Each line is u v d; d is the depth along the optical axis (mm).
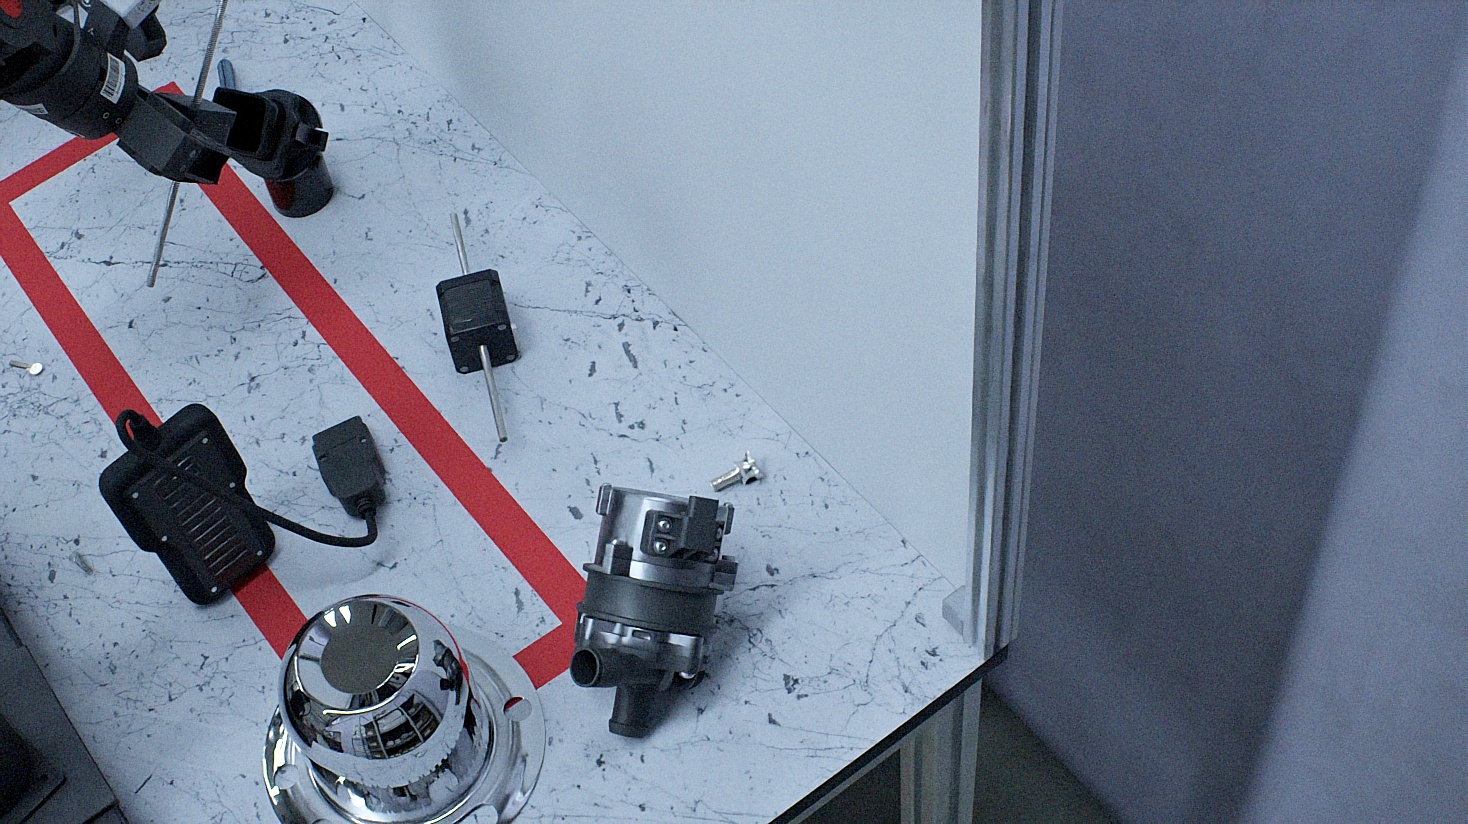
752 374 1197
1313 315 1185
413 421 1220
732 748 1061
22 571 1175
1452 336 1073
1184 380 1366
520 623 1122
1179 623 1578
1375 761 1410
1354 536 1277
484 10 1237
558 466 1189
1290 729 1504
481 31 1265
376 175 1359
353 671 992
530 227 1314
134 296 1310
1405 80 991
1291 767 1537
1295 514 1330
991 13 707
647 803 1045
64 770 1032
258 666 1119
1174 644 1606
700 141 1060
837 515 1149
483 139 1371
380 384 1241
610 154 1191
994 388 880
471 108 1377
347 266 1308
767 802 1039
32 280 1330
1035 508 1701
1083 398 1514
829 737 1059
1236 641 1507
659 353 1236
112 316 1301
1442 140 991
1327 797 1508
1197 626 1552
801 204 996
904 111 848
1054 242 1420
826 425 1140
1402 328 1111
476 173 1350
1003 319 836
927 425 1017
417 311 1277
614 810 1044
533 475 1186
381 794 1010
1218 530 1438
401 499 1184
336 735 976
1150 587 1589
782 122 959
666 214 1167
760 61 941
